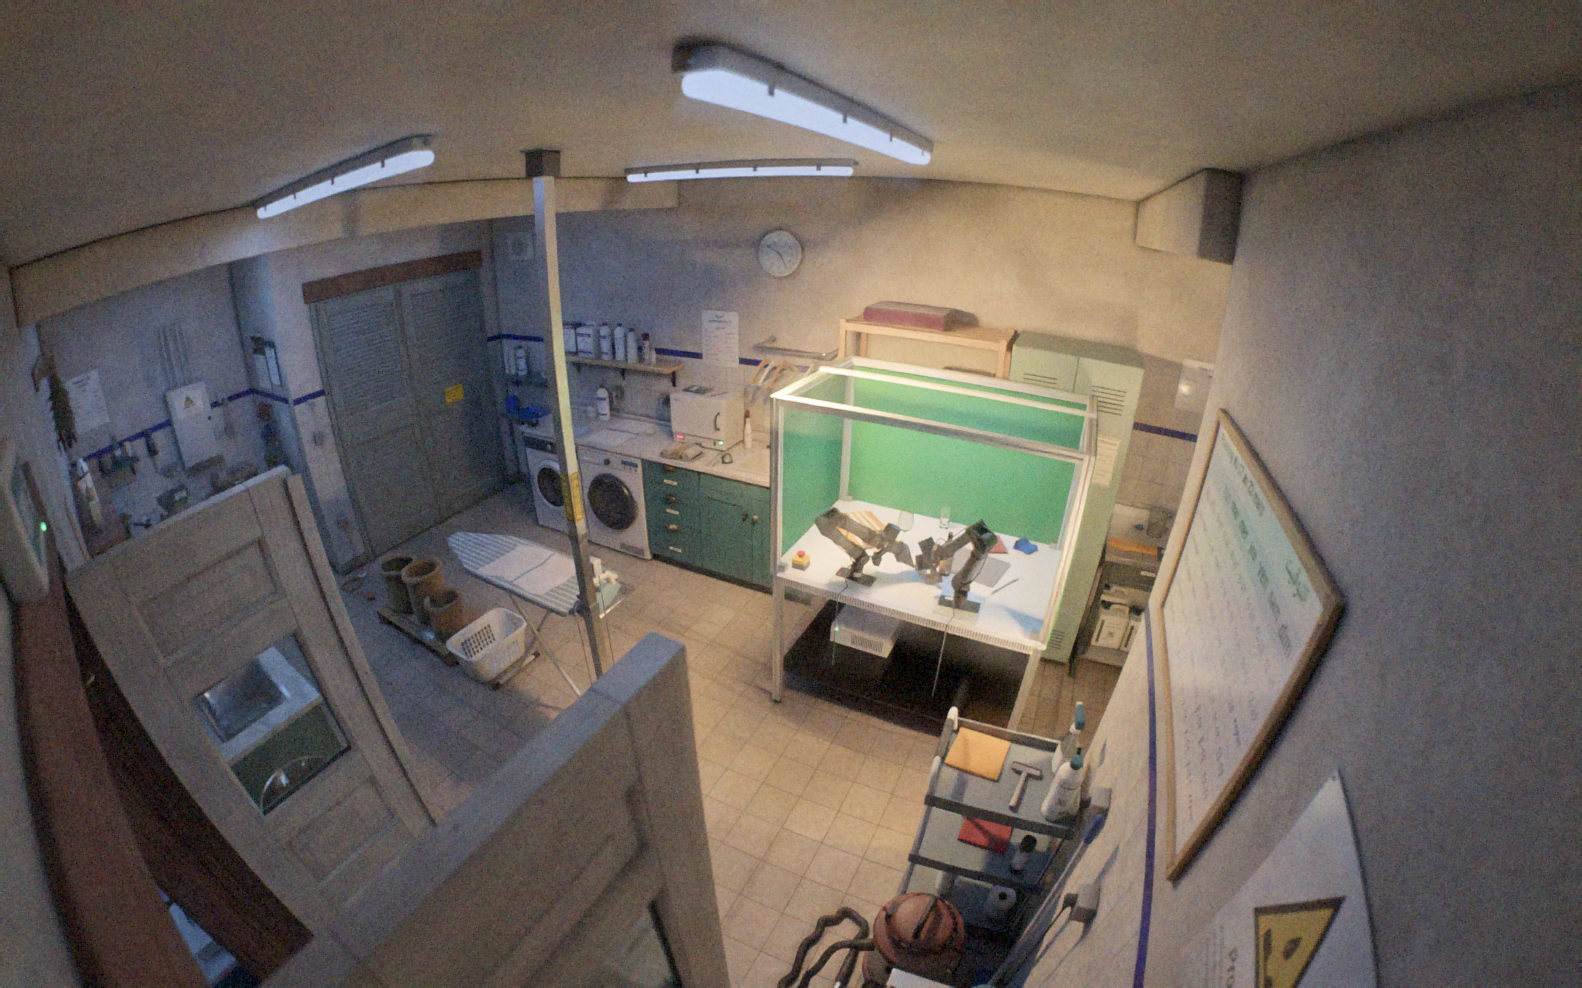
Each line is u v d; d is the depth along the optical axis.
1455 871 0.224
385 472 4.470
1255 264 1.078
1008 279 3.326
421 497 4.853
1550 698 0.189
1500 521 0.287
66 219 0.660
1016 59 0.657
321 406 3.801
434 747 2.847
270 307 3.307
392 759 1.282
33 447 0.738
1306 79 0.430
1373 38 0.273
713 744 3.060
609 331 4.563
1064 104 0.879
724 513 4.151
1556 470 0.221
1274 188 0.940
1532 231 0.232
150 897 0.204
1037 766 1.908
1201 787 0.823
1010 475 3.171
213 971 0.935
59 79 0.200
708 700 3.355
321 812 1.082
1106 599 3.580
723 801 2.730
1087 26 0.483
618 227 4.306
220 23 0.282
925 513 3.488
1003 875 1.867
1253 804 0.631
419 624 3.629
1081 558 3.238
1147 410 3.245
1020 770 1.882
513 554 3.036
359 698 1.184
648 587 4.344
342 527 4.106
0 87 0.139
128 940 0.131
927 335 3.261
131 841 0.241
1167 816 0.911
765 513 4.001
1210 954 0.549
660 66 0.783
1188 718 1.010
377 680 3.242
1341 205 0.632
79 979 0.078
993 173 2.475
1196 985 0.540
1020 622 2.597
